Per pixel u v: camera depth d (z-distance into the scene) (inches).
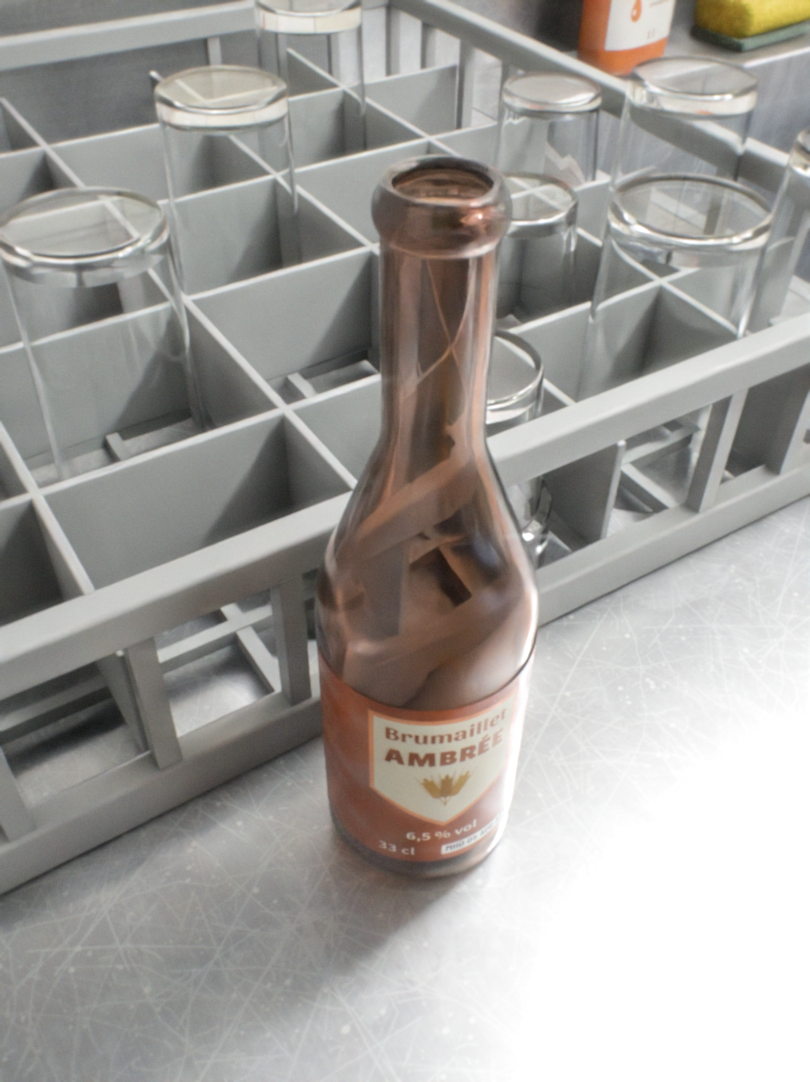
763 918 12.41
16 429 17.53
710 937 12.22
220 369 17.33
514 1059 11.18
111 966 11.89
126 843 13.05
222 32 26.73
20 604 14.86
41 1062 11.13
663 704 14.79
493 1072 11.08
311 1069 11.08
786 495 17.80
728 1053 11.26
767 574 16.81
